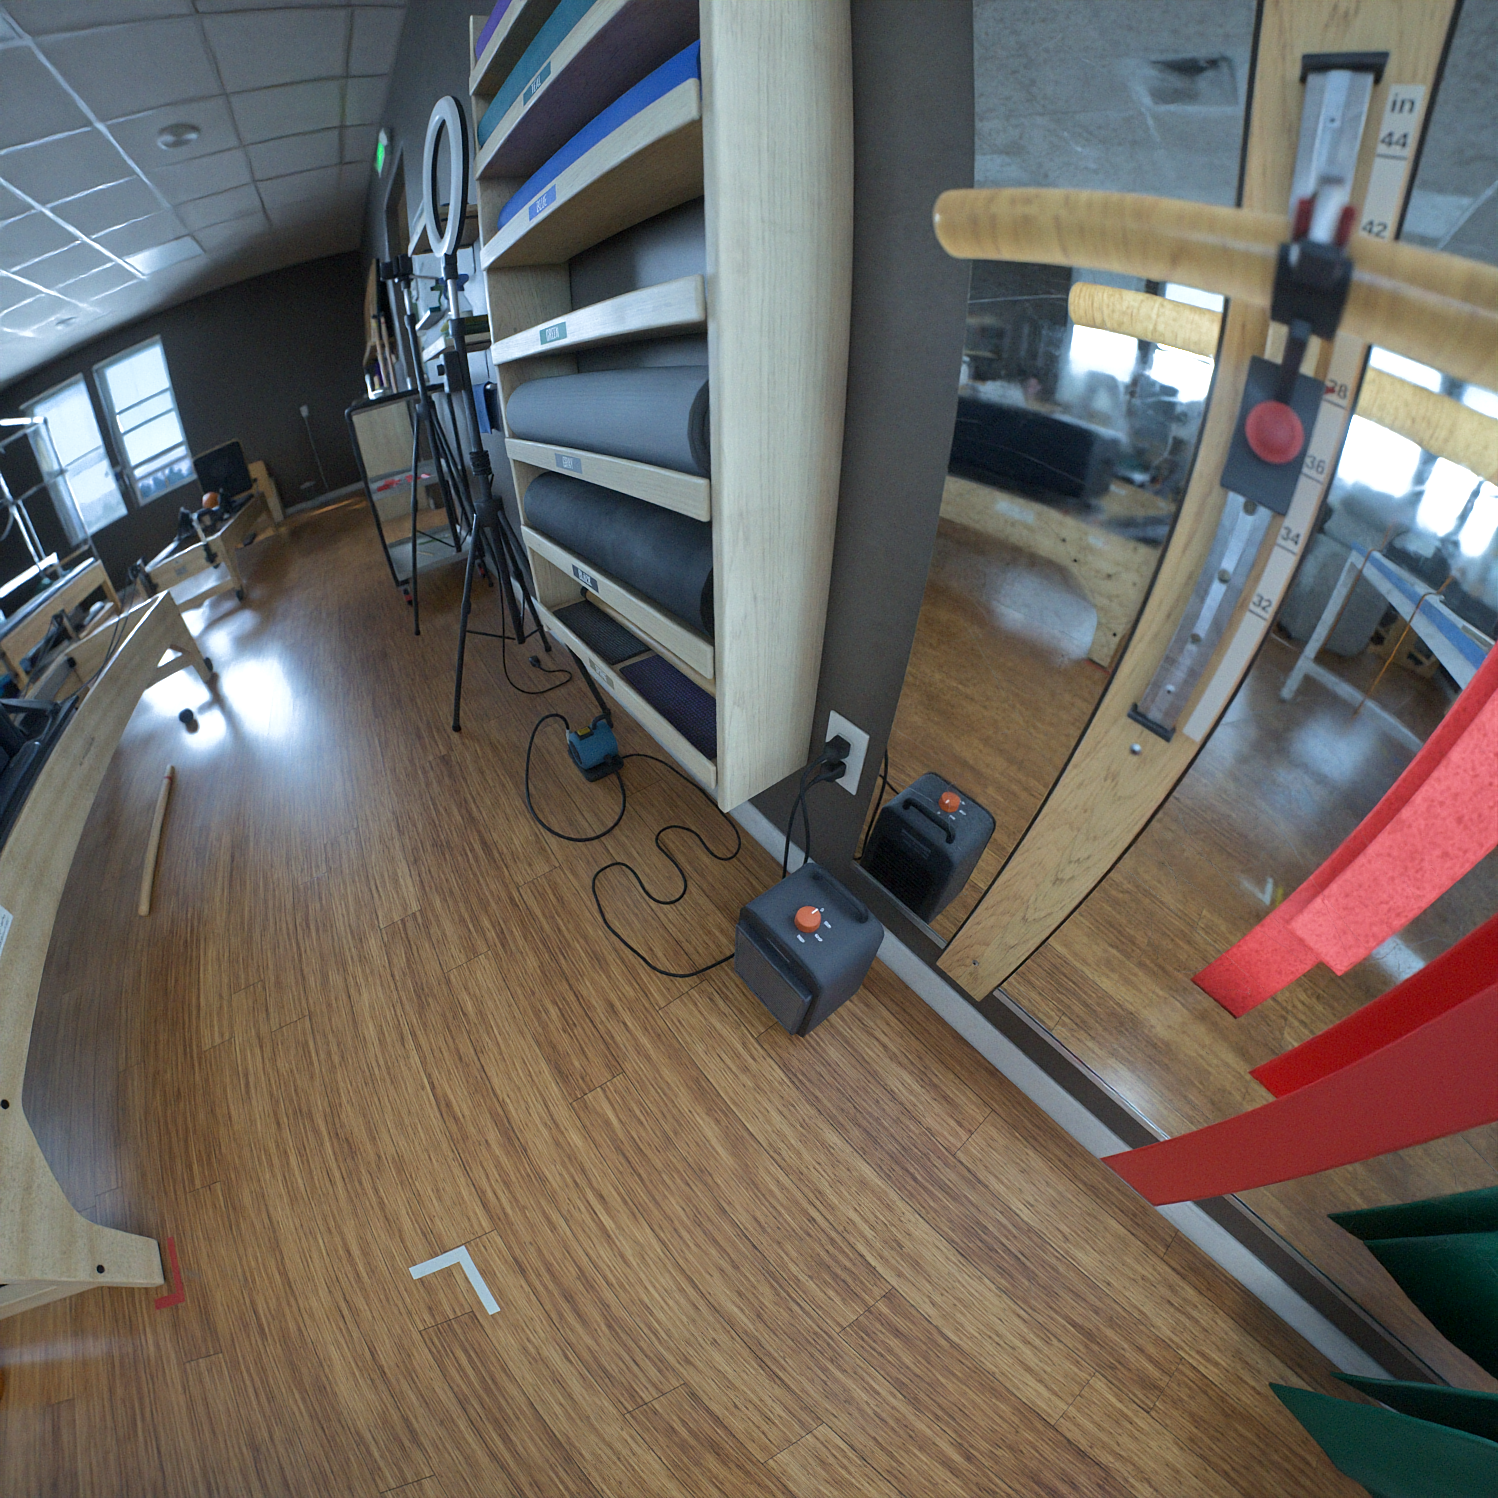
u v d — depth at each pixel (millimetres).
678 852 1007
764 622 554
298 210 1878
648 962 821
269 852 974
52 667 1003
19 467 1797
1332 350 102
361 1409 211
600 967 818
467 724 1332
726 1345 367
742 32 156
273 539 3546
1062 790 414
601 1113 630
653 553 586
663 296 347
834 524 535
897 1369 315
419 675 1538
